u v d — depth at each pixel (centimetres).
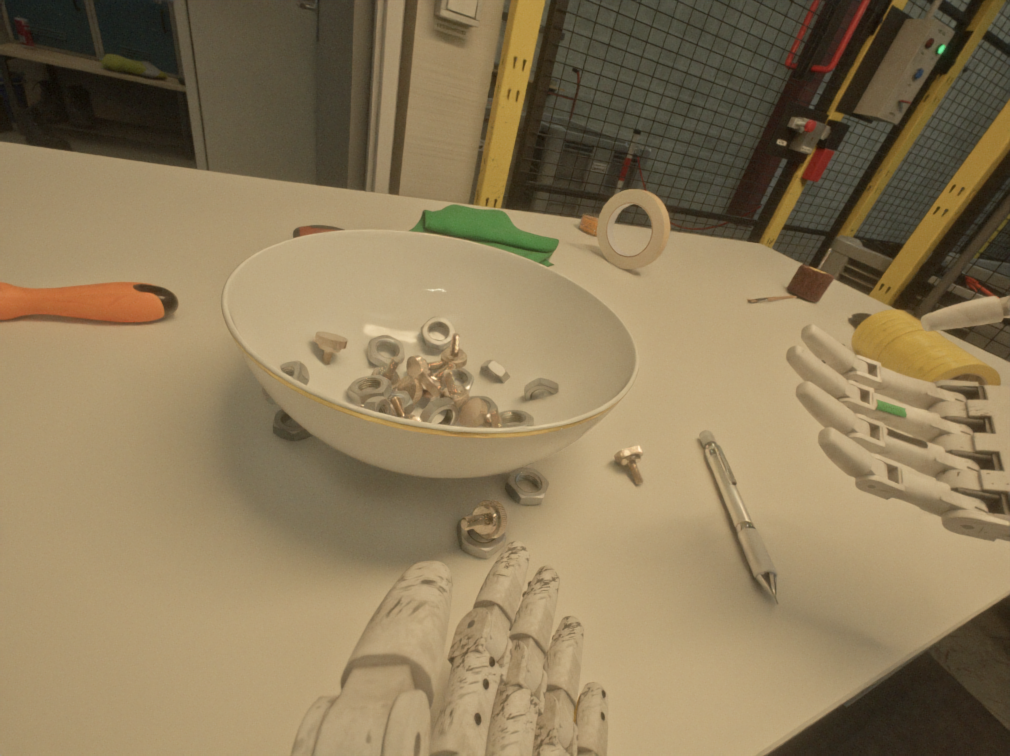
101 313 31.5
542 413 31.2
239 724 16.3
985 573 32.6
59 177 50.7
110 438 24.7
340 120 119.7
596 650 21.4
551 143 281.4
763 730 20.3
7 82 260.7
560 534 26.5
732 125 574.6
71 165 54.3
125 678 16.6
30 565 18.9
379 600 20.9
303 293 30.2
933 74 155.7
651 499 30.7
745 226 646.7
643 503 30.2
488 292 37.6
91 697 16.0
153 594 19.0
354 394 28.5
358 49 99.6
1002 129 119.9
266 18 172.6
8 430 23.7
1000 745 104.7
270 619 19.2
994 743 104.8
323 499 24.7
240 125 187.2
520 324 36.8
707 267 86.0
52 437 24.0
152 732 15.6
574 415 28.7
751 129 590.3
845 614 26.6
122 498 22.1
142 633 17.8
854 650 24.8
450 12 90.2
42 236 39.9
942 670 117.3
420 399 32.3
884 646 25.4
